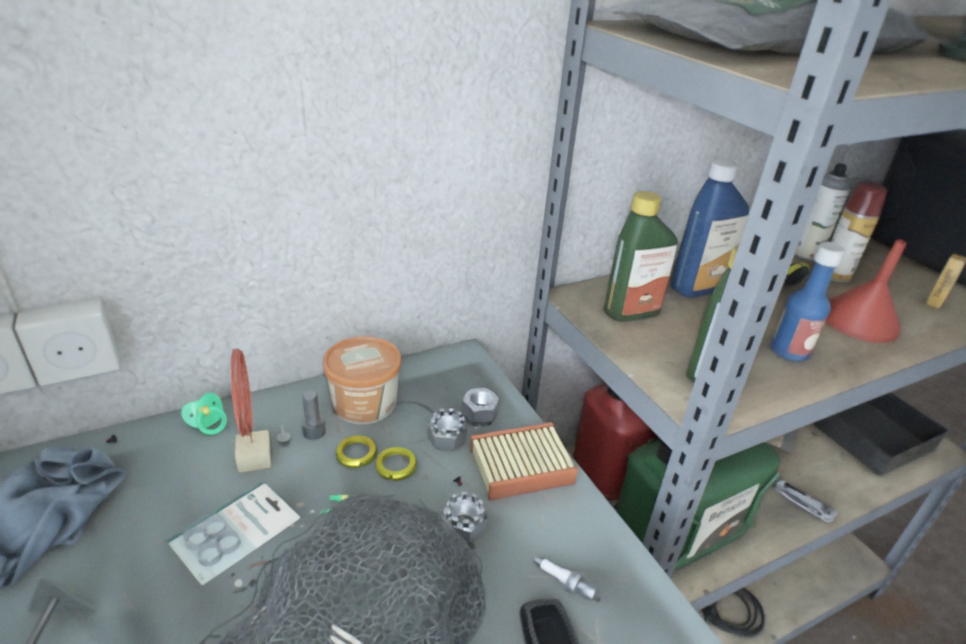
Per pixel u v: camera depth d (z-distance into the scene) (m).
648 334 0.963
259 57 0.687
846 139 0.579
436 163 0.853
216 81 0.681
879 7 0.504
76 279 0.723
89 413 0.817
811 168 0.574
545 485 0.784
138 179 0.697
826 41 0.522
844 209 1.101
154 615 0.625
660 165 1.041
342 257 0.864
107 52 0.624
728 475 1.029
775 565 1.141
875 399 1.494
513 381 1.161
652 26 0.824
